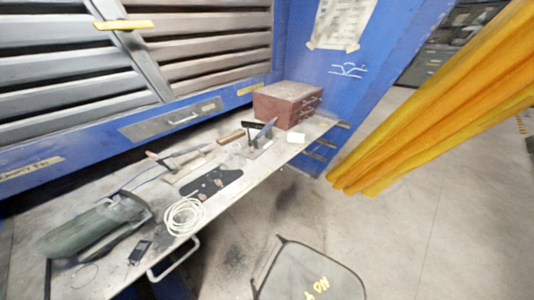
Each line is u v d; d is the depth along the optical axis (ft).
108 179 2.002
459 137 6.277
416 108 8.362
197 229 1.457
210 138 2.622
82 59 1.194
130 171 2.097
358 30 1.838
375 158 5.572
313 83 2.689
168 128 2.004
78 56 1.172
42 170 1.414
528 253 3.221
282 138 2.526
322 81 2.561
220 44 1.839
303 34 2.248
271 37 2.274
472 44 8.447
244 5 1.757
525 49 7.344
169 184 1.891
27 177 1.374
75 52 1.164
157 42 1.526
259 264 3.287
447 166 5.131
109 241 1.291
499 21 7.579
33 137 1.286
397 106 8.647
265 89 2.527
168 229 1.457
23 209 1.712
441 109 8.149
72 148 1.462
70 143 1.428
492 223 3.703
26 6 0.981
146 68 1.470
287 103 2.184
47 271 1.233
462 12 8.347
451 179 4.726
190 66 1.763
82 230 1.155
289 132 2.653
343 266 1.855
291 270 1.851
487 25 8.104
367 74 2.092
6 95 1.081
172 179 1.915
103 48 1.260
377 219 3.900
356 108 2.504
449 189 4.464
